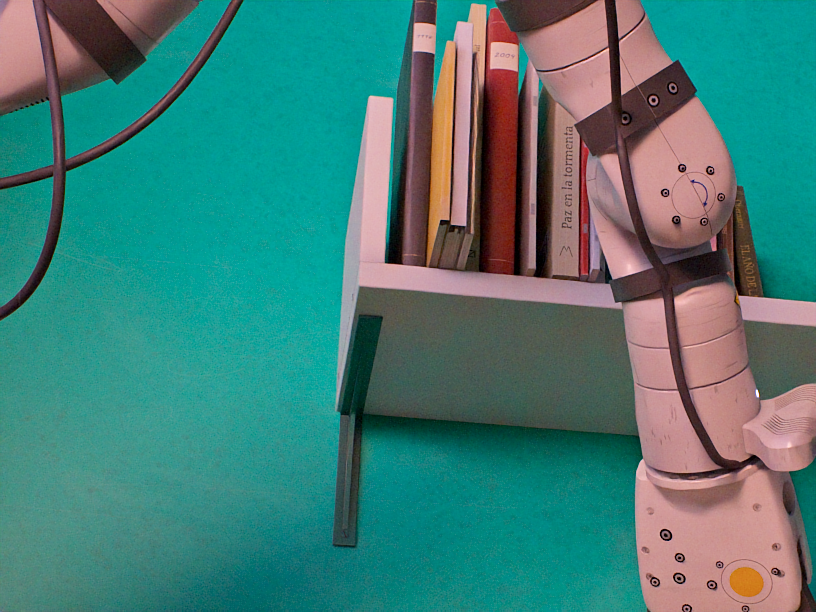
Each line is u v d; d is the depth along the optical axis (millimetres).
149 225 1751
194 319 1723
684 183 1166
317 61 1843
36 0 1025
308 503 1676
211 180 1778
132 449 1668
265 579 1644
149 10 1062
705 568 1279
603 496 1722
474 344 1592
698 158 1168
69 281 1718
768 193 1869
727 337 1224
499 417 1717
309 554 1658
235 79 1822
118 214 1750
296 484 1680
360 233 1527
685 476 1254
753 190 1868
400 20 1876
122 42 1062
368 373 1634
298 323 1738
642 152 1162
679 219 1171
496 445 1724
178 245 1748
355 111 1830
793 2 1959
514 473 1717
